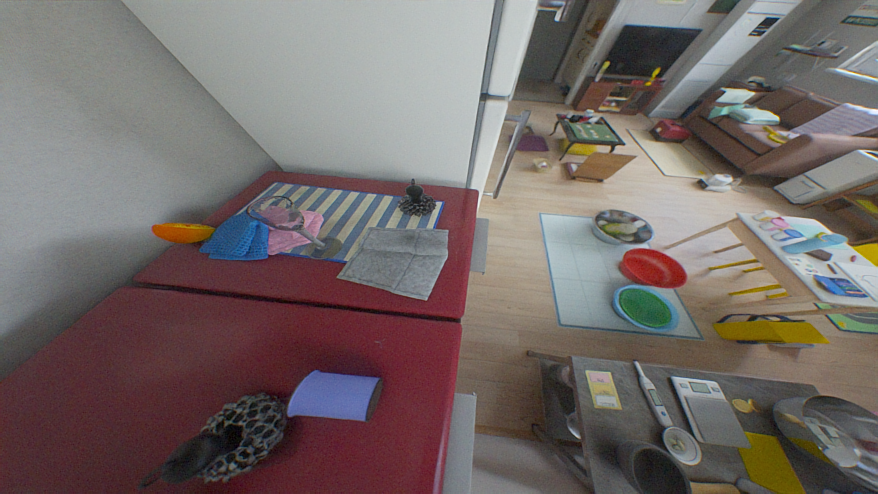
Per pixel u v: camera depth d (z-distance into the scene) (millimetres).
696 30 2535
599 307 1322
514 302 1324
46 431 247
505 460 712
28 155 318
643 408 669
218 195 569
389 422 264
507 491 564
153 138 437
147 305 343
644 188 2144
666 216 1887
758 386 719
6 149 302
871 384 1112
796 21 2489
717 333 1250
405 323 340
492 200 1937
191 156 501
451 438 271
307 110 490
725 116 2434
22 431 247
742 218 1214
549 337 1200
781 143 1995
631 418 652
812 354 1195
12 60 296
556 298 1349
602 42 2823
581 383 705
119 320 327
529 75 4391
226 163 575
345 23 341
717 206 2004
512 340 1183
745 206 2020
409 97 438
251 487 226
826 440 597
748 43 2504
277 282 376
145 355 299
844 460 598
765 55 2728
